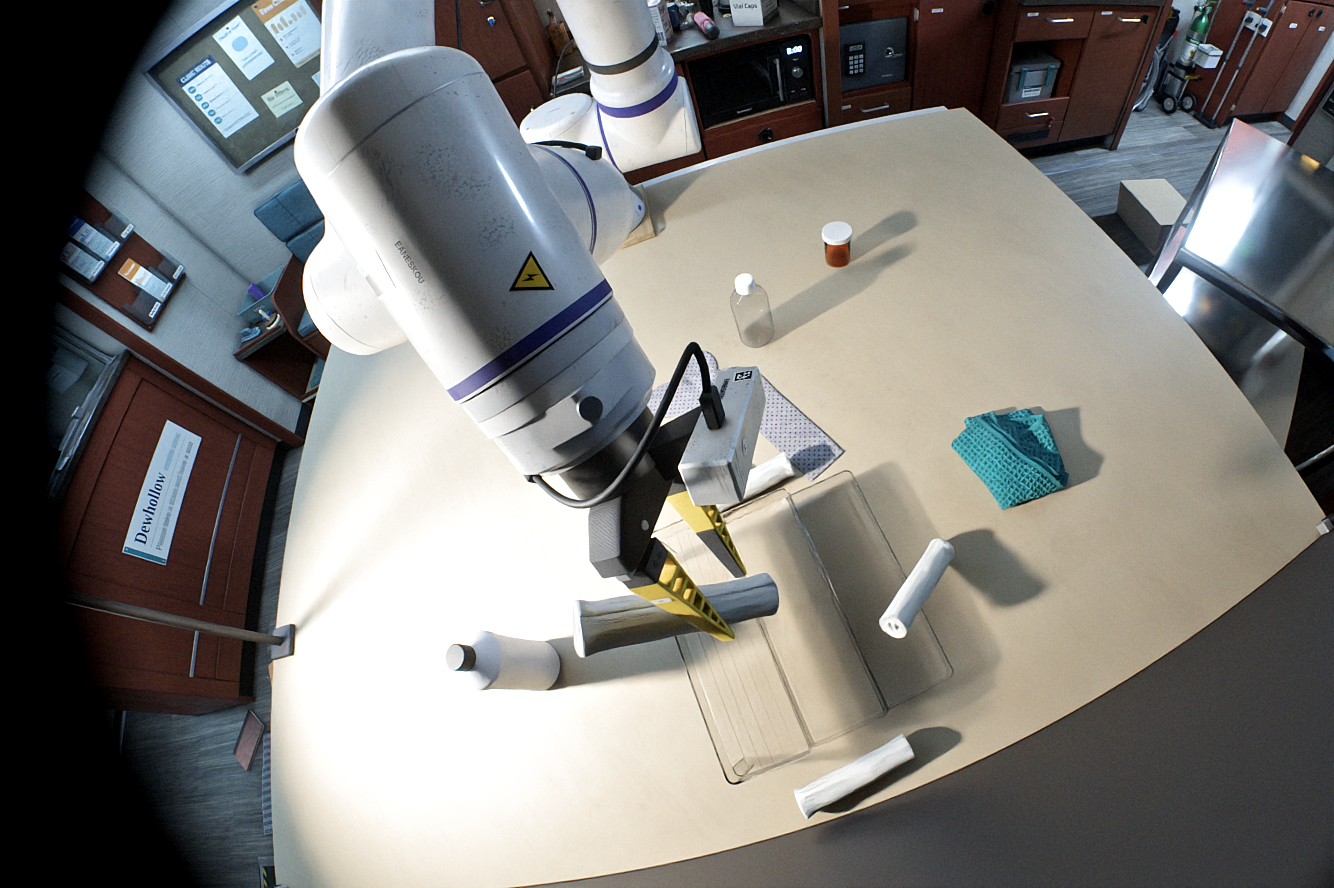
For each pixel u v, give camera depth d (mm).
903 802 448
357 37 236
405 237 151
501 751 535
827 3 1367
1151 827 197
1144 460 636
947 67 1842
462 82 151
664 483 279
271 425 1750
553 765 525
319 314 260
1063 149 2355
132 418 1105
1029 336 763
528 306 181
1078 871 194
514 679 491
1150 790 236
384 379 900
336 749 534
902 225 922
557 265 190
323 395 911
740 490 213
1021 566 592
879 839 367
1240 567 537
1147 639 519
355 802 494
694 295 884
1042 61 1845
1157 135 2416
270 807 1098
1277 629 349
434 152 146
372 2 238
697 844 470
